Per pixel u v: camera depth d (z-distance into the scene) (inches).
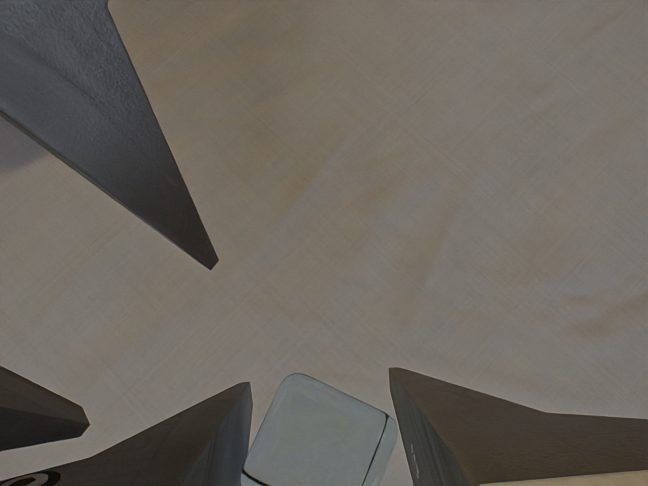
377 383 9.32
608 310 9.58
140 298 9.68
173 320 9.59
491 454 2.19
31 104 2.13
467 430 2.52
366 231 9.93
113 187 2.58
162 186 2.81
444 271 9.75
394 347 9.46
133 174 2.64
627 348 9.43
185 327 9.56
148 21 10.95
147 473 2.36
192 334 9.53
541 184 10.11
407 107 10.49
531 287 9.68
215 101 10.55
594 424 2.45
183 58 10.76
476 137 10.34
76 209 10.07
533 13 10.93
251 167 10.23
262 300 9.66
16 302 9.69
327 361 9.41
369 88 10.59
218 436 2.97
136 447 2.77
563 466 2.08
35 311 9.65
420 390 3.42
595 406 9.21
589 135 10.33
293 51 10.78
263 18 10.95
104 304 9.67
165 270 9.80
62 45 2.12
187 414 3.39
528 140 10.31
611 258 9.79
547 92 10.54
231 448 3.31
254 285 9.72
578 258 9.79
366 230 9.94
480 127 10.38
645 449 2.14
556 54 10.72
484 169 10.19
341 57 10.74
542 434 2.37
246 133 10.39
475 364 9.38
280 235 9.93
